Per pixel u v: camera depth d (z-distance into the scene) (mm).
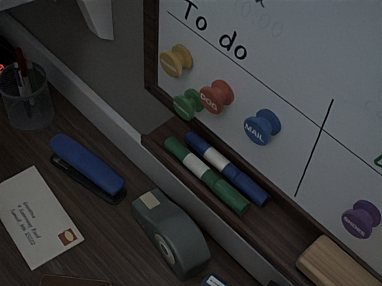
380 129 463
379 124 460
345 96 473
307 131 541
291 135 565
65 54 939
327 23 441
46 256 833
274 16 484
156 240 821
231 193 638
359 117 474
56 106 1004
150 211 828
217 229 830
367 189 520
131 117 878
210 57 596
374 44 417
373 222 529
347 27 428
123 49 766
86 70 909
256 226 636
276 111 561
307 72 493
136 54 745
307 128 539
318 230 616
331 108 496
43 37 973
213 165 671
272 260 612
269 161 624
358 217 516
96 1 691
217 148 687
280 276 758
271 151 610
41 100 921
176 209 811
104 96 913
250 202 654
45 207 882
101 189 881
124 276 824
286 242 625
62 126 979
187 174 663
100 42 809
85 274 823
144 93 794
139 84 790
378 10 395
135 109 849
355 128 486
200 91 605
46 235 853
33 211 876
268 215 644
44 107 998
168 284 820
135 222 877
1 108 997
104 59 831
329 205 583
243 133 633
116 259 839
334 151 527
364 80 446
